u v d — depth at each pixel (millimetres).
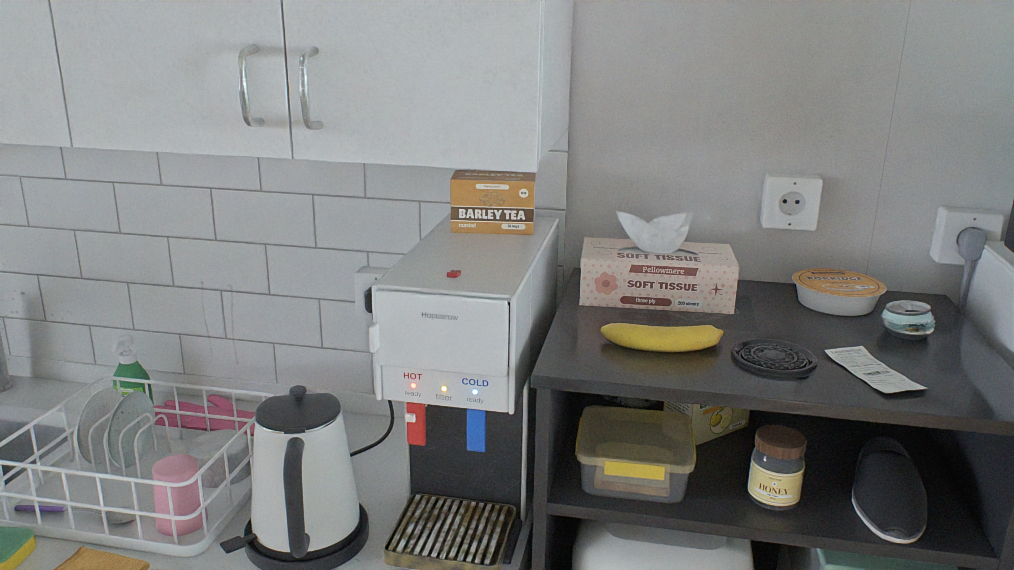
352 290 1541
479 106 1062
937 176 1293
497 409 1093
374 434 1542
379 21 1052
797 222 1318
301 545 1095
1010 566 1015
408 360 1077
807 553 1224
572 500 1119
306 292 1561
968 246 1259
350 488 1204
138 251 1603
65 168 1576
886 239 1337
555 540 1270
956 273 1333
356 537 1224
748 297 1309
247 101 1076
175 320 1637
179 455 1264
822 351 1113
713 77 1310
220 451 1253
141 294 1633
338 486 1175
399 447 1499
